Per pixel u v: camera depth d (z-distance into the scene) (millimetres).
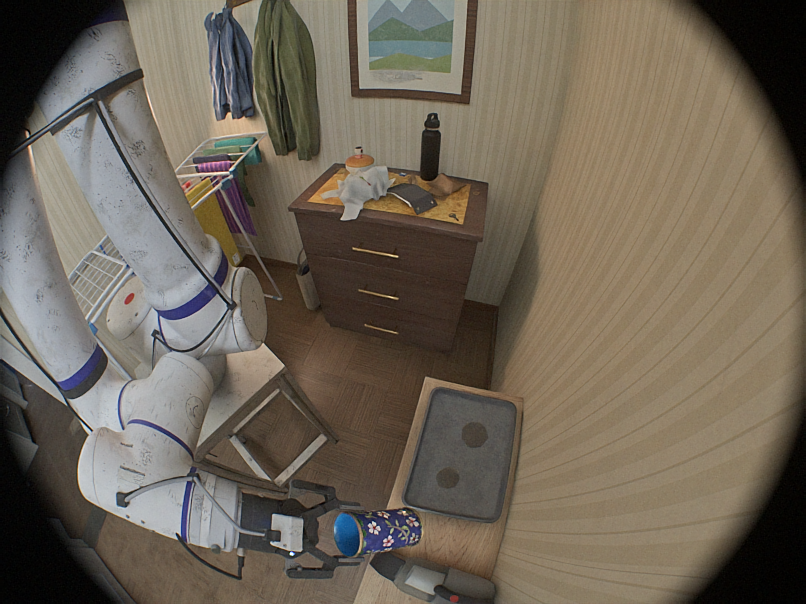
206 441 503
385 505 1017
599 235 491
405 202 981
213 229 1108
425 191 965
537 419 621
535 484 495
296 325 1611
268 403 1174
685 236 227
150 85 733
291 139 1037
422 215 928
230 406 558
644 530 158
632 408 282
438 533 541
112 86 121
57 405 988
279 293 1648
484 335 1579
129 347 382
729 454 100
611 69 376
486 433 705
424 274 1070
